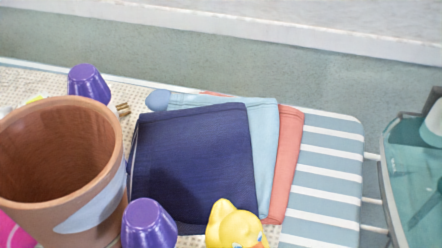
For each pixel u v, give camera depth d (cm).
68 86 44.3
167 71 73.5
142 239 32.6
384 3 54.9
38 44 76.6
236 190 50.7
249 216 41.7
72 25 71.3
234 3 60.6
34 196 39.5
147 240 32.8
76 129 38.8
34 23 73.1
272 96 71.6
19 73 69.4
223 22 62.5
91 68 44.4
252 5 60.1
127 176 55.3
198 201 51.4
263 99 59.3
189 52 69.2
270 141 55.6
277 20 60.8
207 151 54.7
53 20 71.5
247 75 69.6
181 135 56.9
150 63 73.1
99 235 36.2
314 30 59.7
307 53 63.6
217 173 52.5
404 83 63.0
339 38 59.6
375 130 71.2
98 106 36.1
